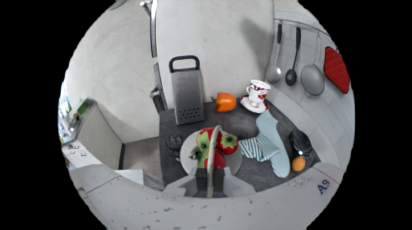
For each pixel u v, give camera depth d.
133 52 0.515
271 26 0.226
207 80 0.373
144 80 0.750
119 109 0.794
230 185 0.055
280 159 0.217
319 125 0.191
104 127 0.696
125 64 0.547
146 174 0.261
